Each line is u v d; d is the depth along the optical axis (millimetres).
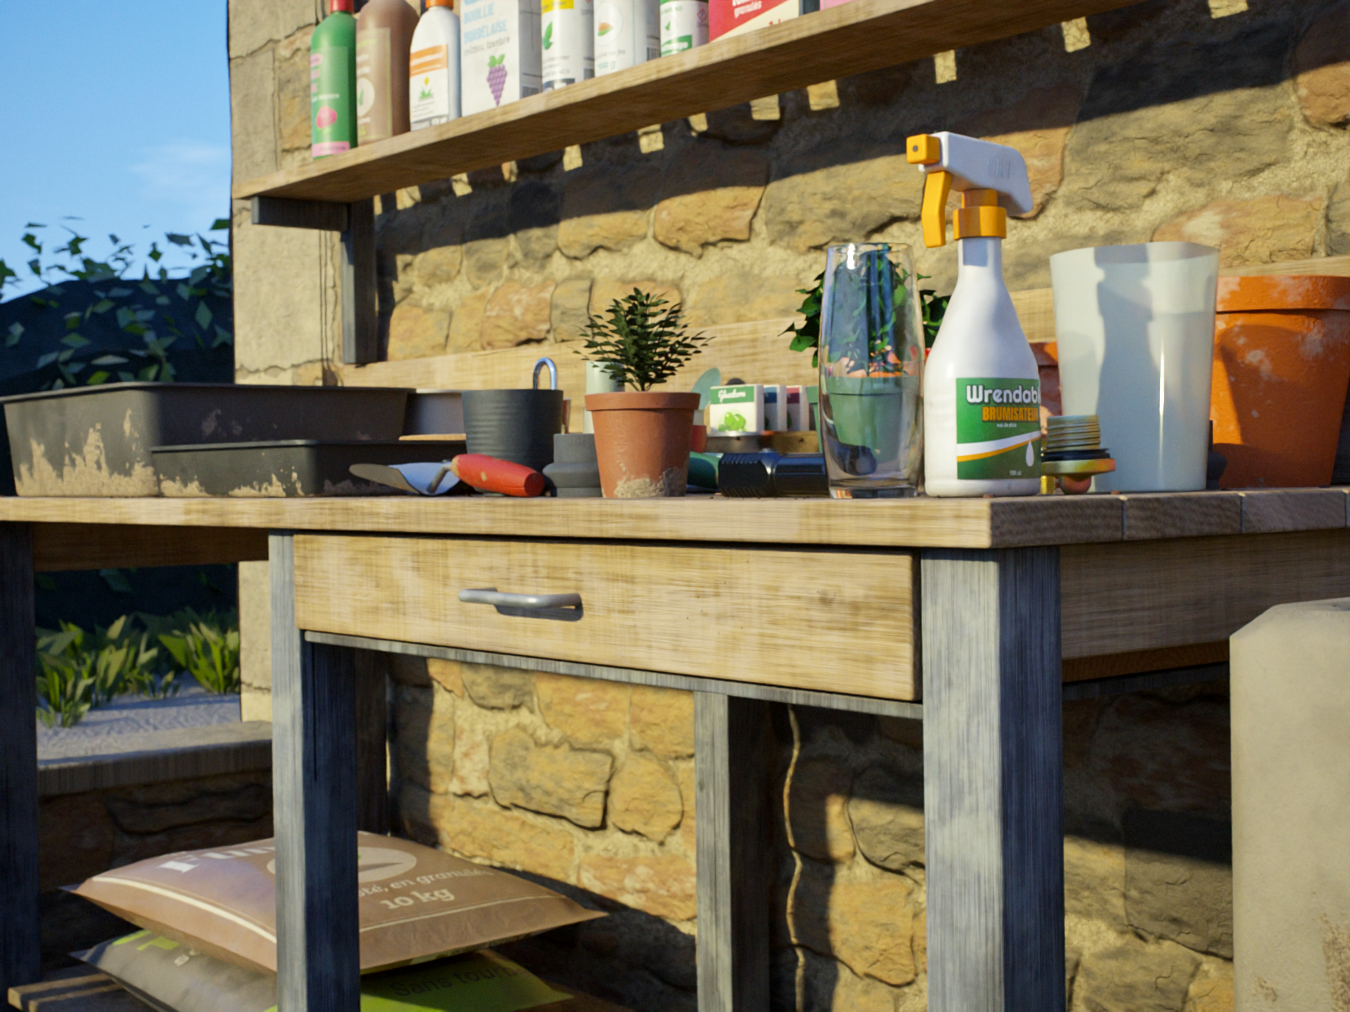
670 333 1375
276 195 2636
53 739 6424
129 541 2500
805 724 2076
